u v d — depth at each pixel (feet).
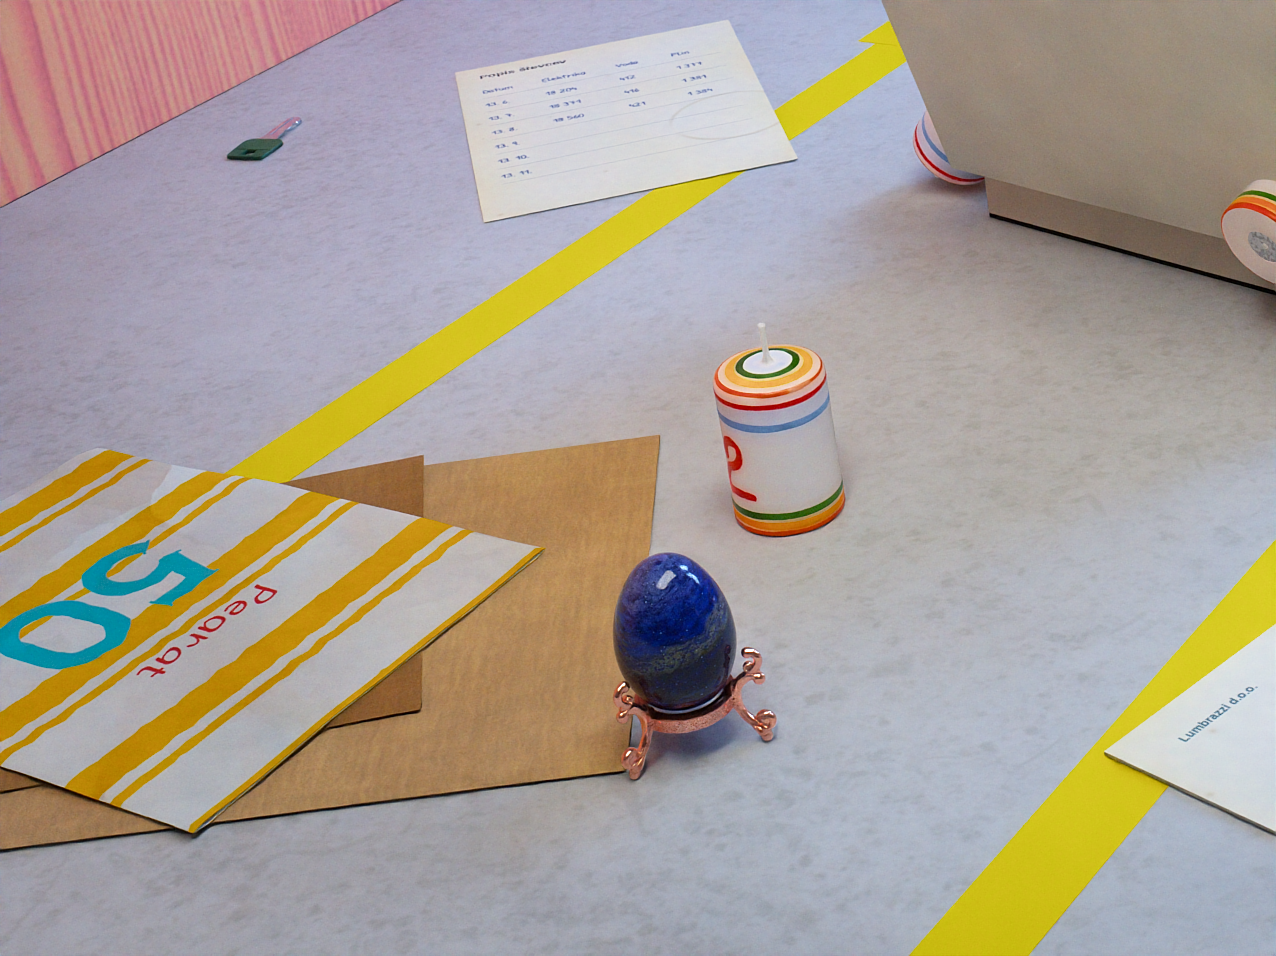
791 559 3.148
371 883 2.682
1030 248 3.846
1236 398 3.369
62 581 3.289
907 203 4.044
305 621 3.134
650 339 3.728
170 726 2.963
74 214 4.420
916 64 3.776
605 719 2.887
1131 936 2.469
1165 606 2.960
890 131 4.312
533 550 3.220
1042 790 2.685
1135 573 3.029
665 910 2.586
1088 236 3.829
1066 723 2.784
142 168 4.574
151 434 3.651
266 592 3.205
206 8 4.826
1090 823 2.627
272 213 4.318
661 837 2.692
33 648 3.153
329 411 3.647
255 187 4.430
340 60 4.954
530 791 2.791
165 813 2.814
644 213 4.131
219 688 3.024
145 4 4.710
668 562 2.766
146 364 3.857
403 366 3.746
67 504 3.476
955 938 2.496
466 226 4.172
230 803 2.822
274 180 4.448
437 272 4.026
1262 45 3.254
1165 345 3.523
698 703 2.780
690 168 4.266
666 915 2.579
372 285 4.012
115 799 2.848
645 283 3.899
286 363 3.803
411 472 3.437
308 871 2.713
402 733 2.911
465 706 2.944
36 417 3.743
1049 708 2.812
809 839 2.660
